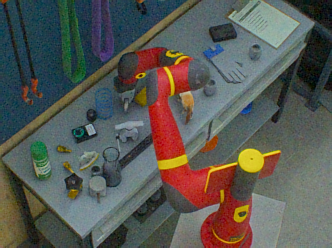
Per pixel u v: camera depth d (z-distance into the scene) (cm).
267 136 385.0
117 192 259.8
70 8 228.1
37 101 260.3
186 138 275.6
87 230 250.2
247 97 297.0
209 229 248.1
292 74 348.1
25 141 270.7
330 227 354.4
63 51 244.2
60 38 244.8
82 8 243.6
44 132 273.7
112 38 259.3
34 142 246.1
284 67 324.2
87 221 252.2
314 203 362.0
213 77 294.4
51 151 268.7
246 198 214.5
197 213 255.0
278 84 406.9
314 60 387.4
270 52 304.3
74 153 268.8
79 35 238.6
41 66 246.7
